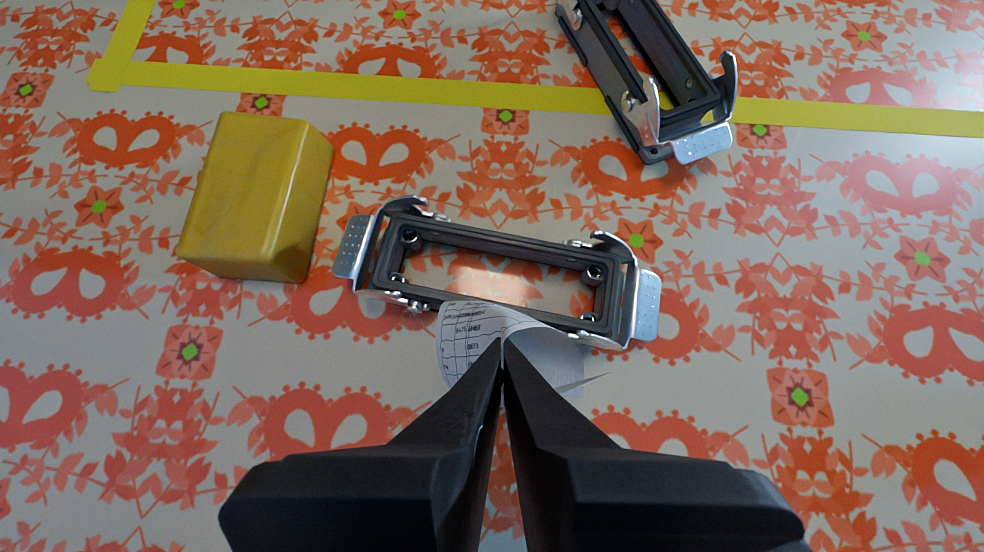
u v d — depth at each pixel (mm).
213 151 194
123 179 229
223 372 196
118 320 205
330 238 217
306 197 204
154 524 177
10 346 201
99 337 202
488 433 93
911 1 262
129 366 198
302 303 206
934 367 194
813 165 227
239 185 188
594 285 199
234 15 264
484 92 244
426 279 209
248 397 193
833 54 250
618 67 216
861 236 214
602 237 172
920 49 251
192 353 199
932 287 206
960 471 180
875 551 172
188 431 189
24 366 198
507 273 210
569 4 235
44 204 225
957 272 208
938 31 255
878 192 222
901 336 198
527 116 239
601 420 188
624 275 209
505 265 211
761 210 219
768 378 193
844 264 210
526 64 250
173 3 268
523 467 84
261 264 180
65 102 245
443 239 201
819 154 229
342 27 260
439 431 73
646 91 196
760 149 231
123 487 182
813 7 262
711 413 189
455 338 154
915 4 261
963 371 193
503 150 232
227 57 254
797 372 194
